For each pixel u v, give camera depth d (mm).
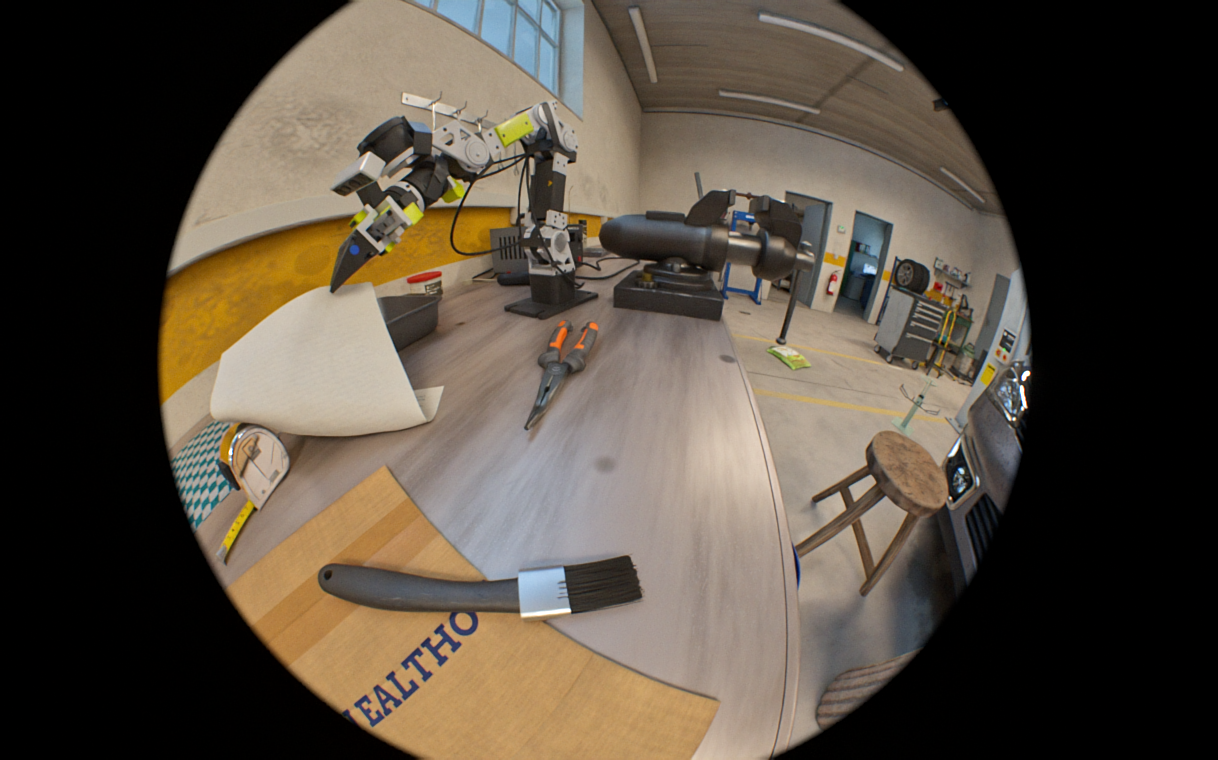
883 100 975
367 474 172
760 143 2998
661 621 100
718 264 518
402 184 231
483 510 163
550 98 1080
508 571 125
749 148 3114
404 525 137
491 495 175
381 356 220
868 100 1154
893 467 414
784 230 430
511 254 912
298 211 293
